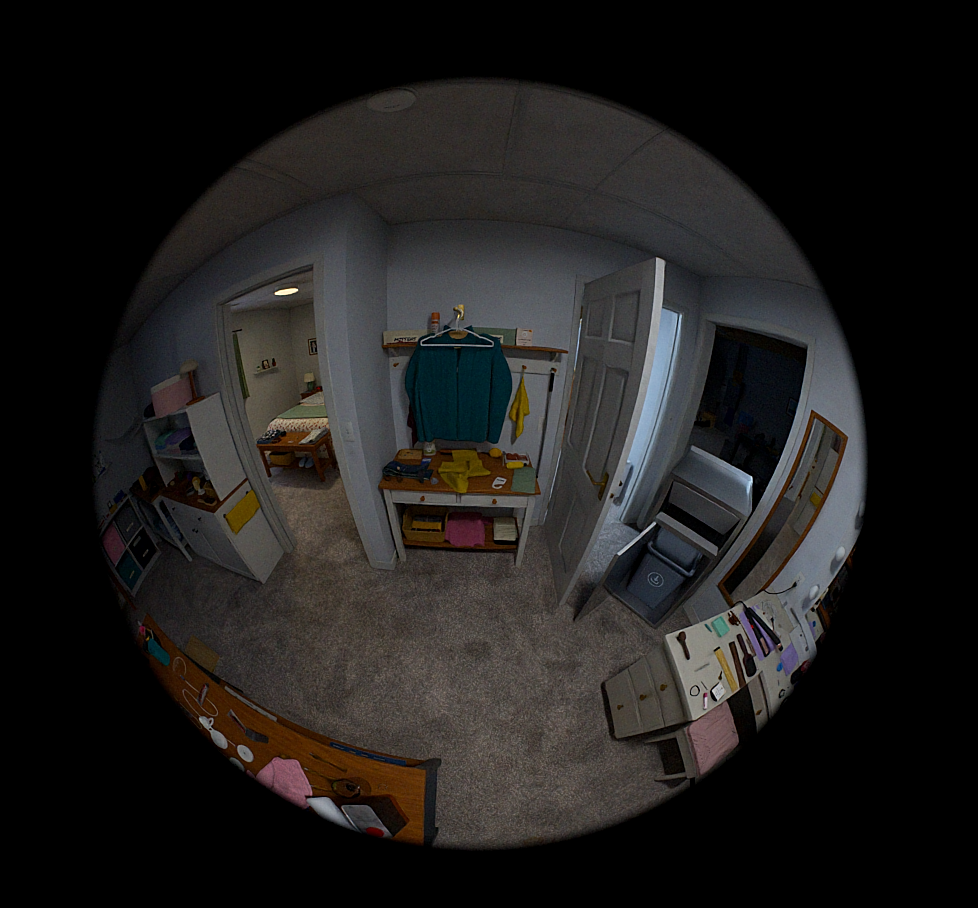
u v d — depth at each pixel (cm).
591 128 22.3
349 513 234.0
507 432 187.1
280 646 109.1
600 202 71.2
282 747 23.3
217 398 106.7
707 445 245.8
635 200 59.0
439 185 71.4
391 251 122.9
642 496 217.5
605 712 88.7
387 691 102.4
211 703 21.4
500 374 144.5
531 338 145.8
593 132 24.1
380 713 89.6
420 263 128.3
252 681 78.9
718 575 116.2
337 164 39.3
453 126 29.8
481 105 18.9
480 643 135.4
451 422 161.5
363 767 27.3
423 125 27.8
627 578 170.7
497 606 159.7
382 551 172.2
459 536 191.3
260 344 322.3
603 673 111.7
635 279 75.6
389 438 174.9
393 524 169.4
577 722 86.6
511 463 171.1
